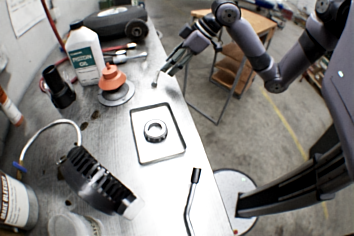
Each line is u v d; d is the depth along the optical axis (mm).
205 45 343
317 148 1119
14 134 307
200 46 347
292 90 2013
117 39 698
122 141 337
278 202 426
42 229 167
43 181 245
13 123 309
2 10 156
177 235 217
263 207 516
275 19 7182
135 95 432
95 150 317
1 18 173
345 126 115
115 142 334
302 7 12038
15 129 320
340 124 128
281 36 4205
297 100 1863
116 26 620
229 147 1348
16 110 313
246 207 672
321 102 1921
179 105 415
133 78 482
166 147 333
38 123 347
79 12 1054
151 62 547
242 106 1690
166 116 387
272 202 467
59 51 659
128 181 280
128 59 560
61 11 704
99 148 321
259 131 1472
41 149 296
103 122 366
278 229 816
